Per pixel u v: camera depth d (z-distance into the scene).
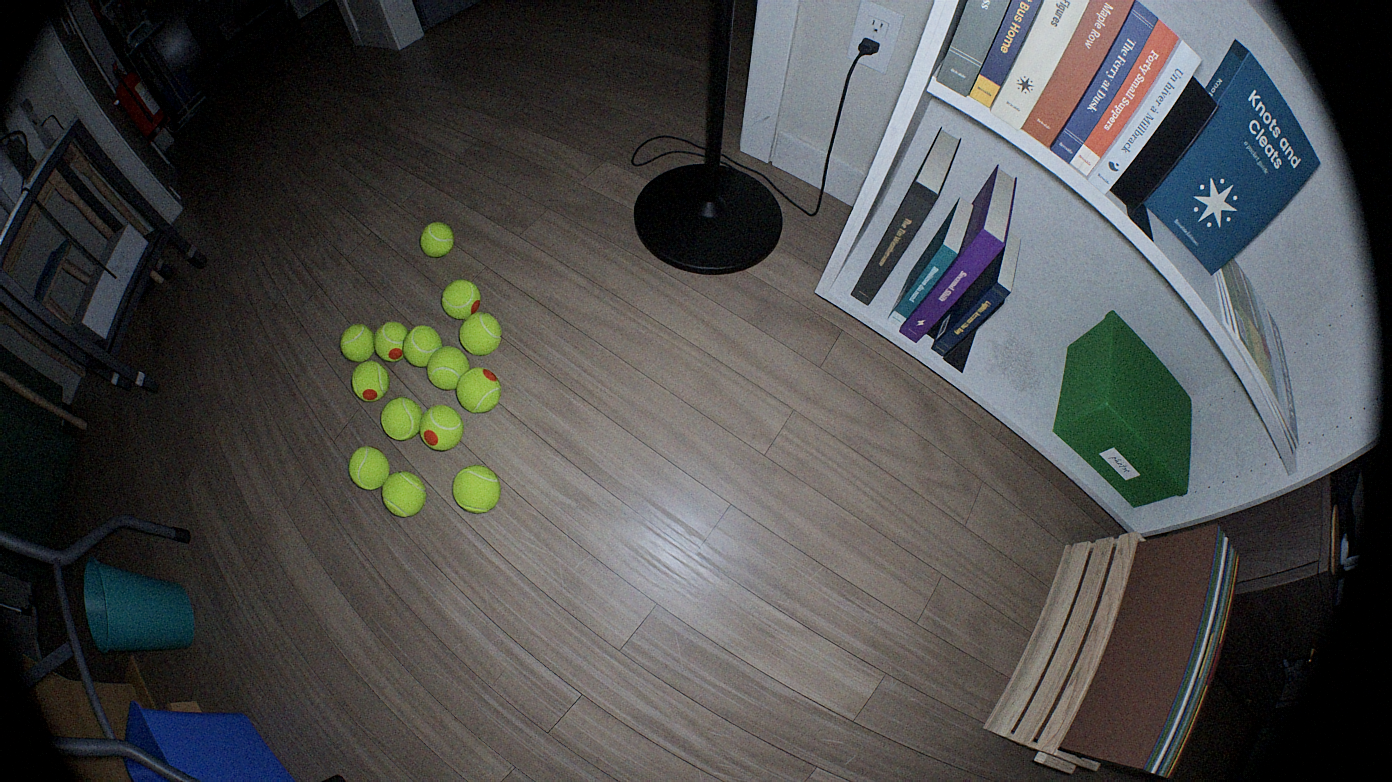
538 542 0.566
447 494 0.591
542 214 0.792
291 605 0.504
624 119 0.909
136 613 0.304
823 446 0.613
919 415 0.628
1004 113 0.267
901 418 0.627
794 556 0.554
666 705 0.478
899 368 0.659
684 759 0.444
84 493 0.516
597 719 0.469
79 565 0.411
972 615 0.500
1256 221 0.130
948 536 0.552
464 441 0.622
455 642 0.506
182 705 0.329
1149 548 0.333
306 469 0.600
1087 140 0.227
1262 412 0.168
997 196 0.403
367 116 1.013
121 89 0.503
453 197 0.826
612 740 0.456
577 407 0.642
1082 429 0.472
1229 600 0.172
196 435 0.618
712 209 0.736
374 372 0.608
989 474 0.585
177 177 1.113
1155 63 0.124
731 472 0.602
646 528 0.574
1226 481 0.270
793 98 0.686
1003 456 0.595
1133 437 0.393
